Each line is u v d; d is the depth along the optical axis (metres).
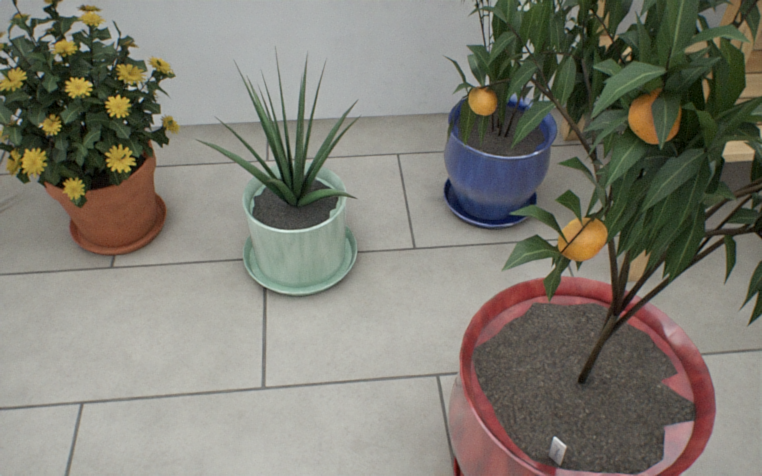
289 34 1.517
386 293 1.323
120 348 1.228
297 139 1.150
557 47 0.679
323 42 1.540
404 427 1.133
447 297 1.318
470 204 1.416
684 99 0.376
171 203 1.481
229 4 1.453
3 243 1.395
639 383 0.866
